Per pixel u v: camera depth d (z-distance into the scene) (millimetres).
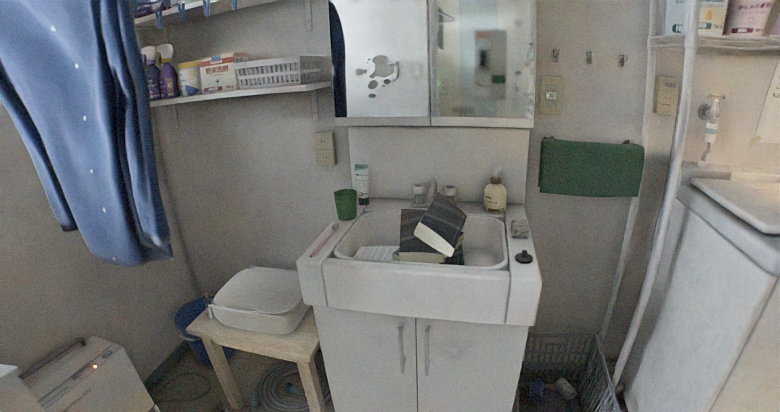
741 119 981
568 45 1042
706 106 990
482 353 973
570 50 1046
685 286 893
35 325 941
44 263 964
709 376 720
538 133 1163
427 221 924
